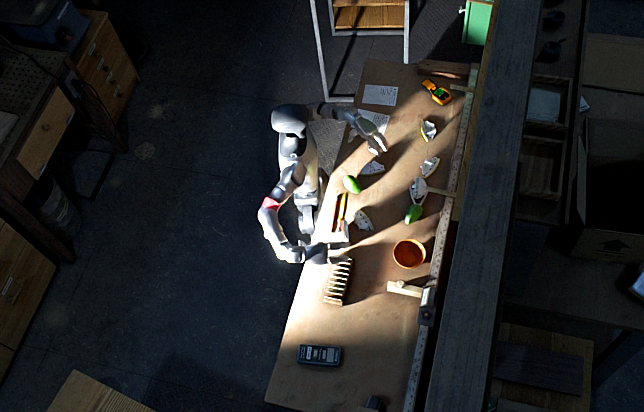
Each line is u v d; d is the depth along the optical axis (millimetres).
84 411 2214
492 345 1302
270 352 3256
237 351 3277
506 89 1498
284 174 2431
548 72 2065
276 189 2414
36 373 3337
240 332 3325
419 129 2759
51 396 3268
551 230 2488
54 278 3597
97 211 3784
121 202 3796
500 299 1347
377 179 2661
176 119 4057
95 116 3647
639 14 4066
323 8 4390
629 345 2492
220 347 3297
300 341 2360
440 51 4094
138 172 3889
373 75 2931
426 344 2243
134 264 3585
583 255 2392
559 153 1908
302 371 2305
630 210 2489
